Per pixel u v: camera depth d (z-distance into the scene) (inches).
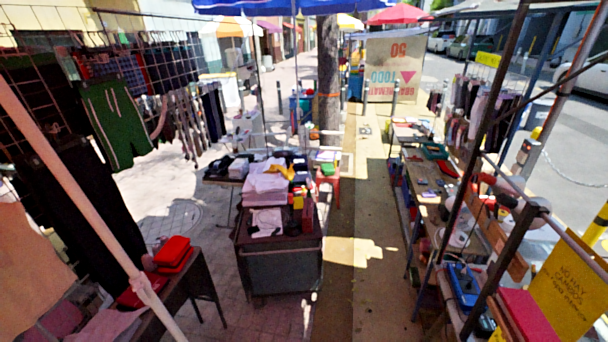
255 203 77.12
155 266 52.80
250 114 154.09
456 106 92.61
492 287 35.13
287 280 73.27
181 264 52.26
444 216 65.18
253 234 66.75
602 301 22.07
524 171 63.92
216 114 100.39
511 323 33.24
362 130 215.67
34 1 174.42
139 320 42.70
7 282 33.65
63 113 42.91
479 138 40.94
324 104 144.57
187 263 54.15
